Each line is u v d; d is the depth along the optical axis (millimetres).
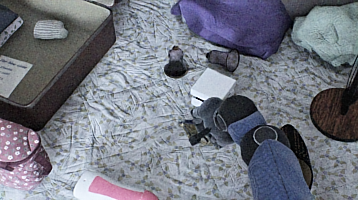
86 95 1368
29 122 1248
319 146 1283
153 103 1360
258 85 1408
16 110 1227
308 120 1333
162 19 1568
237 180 1216
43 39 1489
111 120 1320
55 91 1280
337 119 1315
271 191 787
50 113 1296
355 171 1240
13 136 1101
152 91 1386
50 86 1247
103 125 1309
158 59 1460
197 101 1338
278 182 790
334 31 1389
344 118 1318
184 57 1467
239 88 1400
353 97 1267
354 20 1400
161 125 1316
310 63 1464
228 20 1495
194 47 1493
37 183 1158
